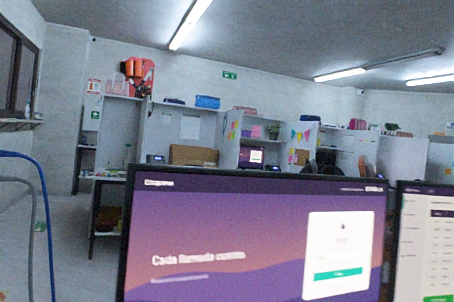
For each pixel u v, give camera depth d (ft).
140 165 1.216
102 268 7.730
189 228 1.303
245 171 1.430
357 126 13.123
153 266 1.234
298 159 10.495
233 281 1.396
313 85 20.171
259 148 11.267
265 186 1.474
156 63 16.504
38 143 13.880
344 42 12.054
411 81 16.379
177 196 1.279
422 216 1.969
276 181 1.503
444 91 18.235
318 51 13.636
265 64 17.187
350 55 13.622
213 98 10.770
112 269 7.745
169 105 10.415
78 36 14.203
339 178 1.696
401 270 1.913
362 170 7.132
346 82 19.224
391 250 1.931
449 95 18.689
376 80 17.687
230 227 1.390
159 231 1.245
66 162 14.344
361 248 1.774
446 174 13.384
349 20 9.926
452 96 18.622
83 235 9.785
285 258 1.528
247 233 1.429
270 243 1.487
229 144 9.466
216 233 1.359
